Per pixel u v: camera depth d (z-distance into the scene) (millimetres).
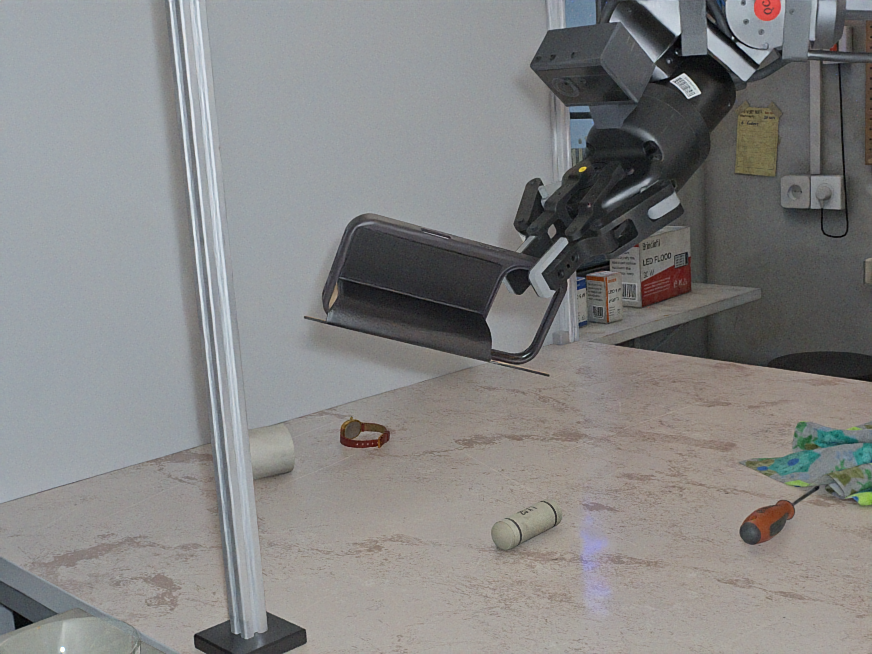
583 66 804
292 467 1296
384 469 1301
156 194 1359
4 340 1257
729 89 881
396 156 1589
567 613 932
